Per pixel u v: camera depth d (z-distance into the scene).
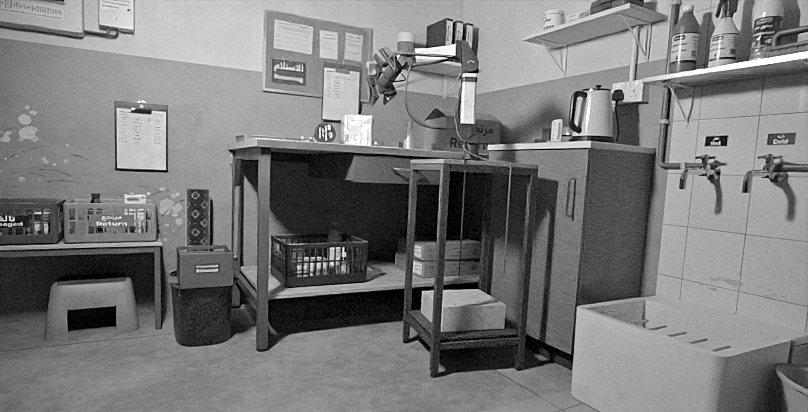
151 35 2.259
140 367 1.739
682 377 1.314
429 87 3.003
